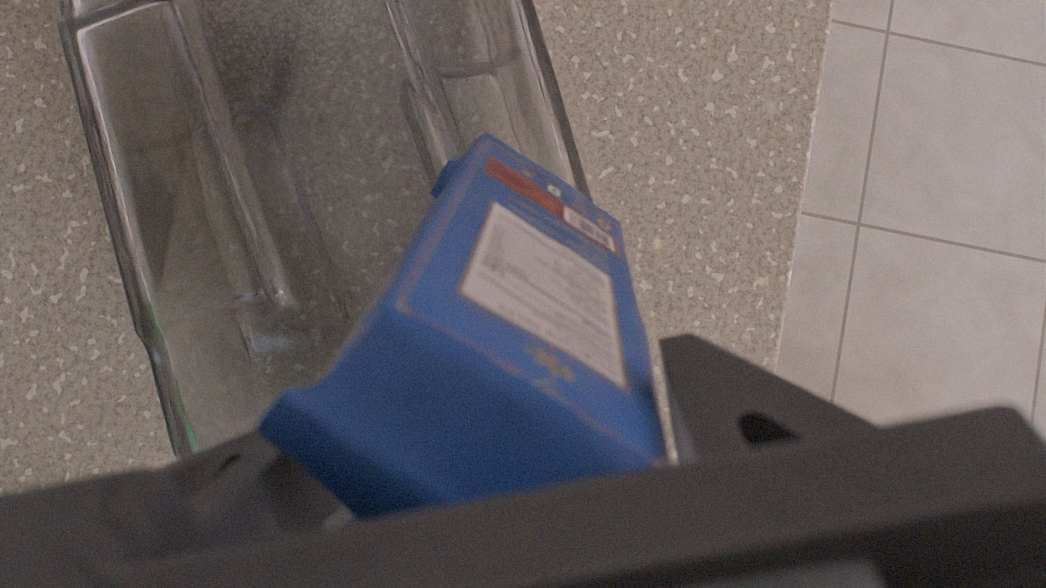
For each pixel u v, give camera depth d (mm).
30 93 381
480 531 52
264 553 54
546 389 85
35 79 382
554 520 51
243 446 93
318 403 80
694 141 396
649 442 91
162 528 61
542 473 84
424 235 105
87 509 60
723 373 98
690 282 391
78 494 61
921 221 1337
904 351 1318
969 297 1331
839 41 1355
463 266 102
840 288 1320
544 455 84
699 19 402
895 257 1330
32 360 371
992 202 1346
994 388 1321
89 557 56
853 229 1330
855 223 1331
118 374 373
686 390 97
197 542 65
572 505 52
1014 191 1350
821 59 404
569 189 176
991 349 1326
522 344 92
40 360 371
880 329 1318
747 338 390
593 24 399
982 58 1366
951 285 1331
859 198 1334
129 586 54
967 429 50
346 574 51
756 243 394
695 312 390
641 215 392
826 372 1308
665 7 401
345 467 80
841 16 1359
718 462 52
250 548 54
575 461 84
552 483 84
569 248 137
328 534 54
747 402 93
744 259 393
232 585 52
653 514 50
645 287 389
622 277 144
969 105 1358
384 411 81
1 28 383
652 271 390
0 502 62
